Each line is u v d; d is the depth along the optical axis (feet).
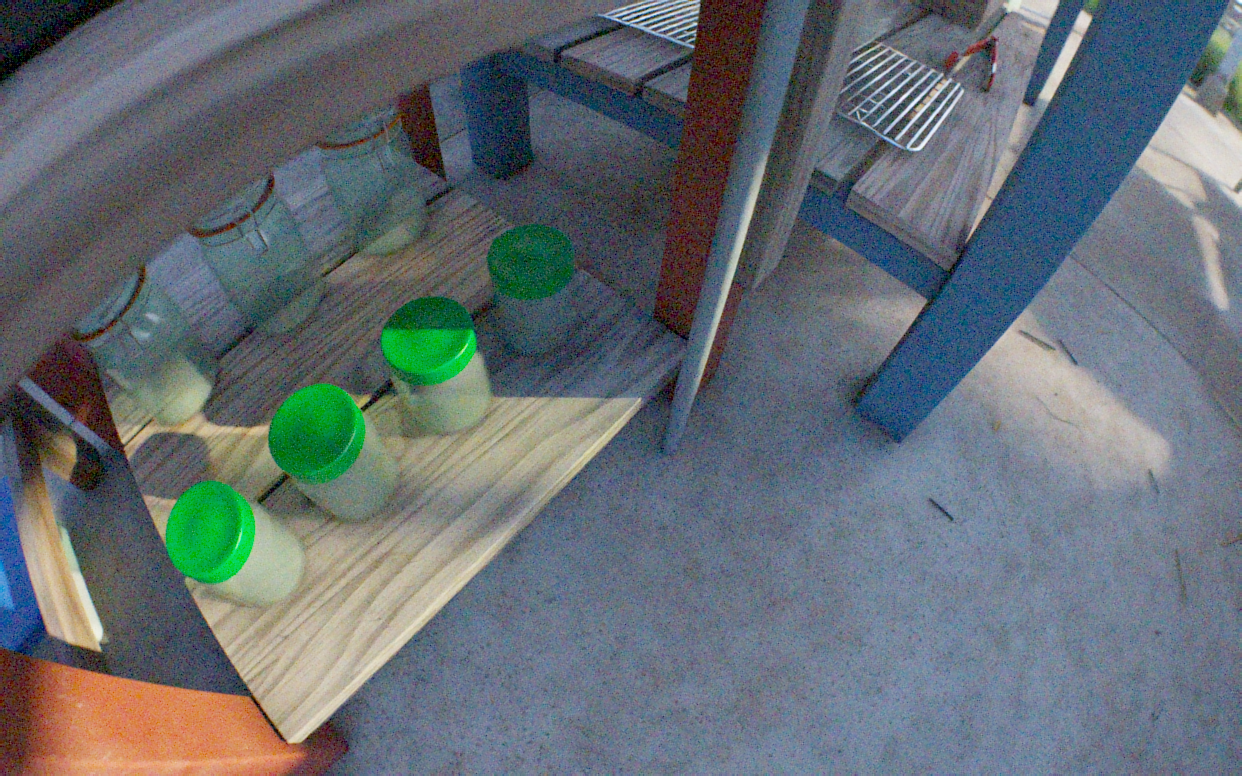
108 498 1.458
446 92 2.890
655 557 1.534
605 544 1.549
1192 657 1.228
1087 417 1.861
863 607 1.457
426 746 1.198
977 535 1.579
